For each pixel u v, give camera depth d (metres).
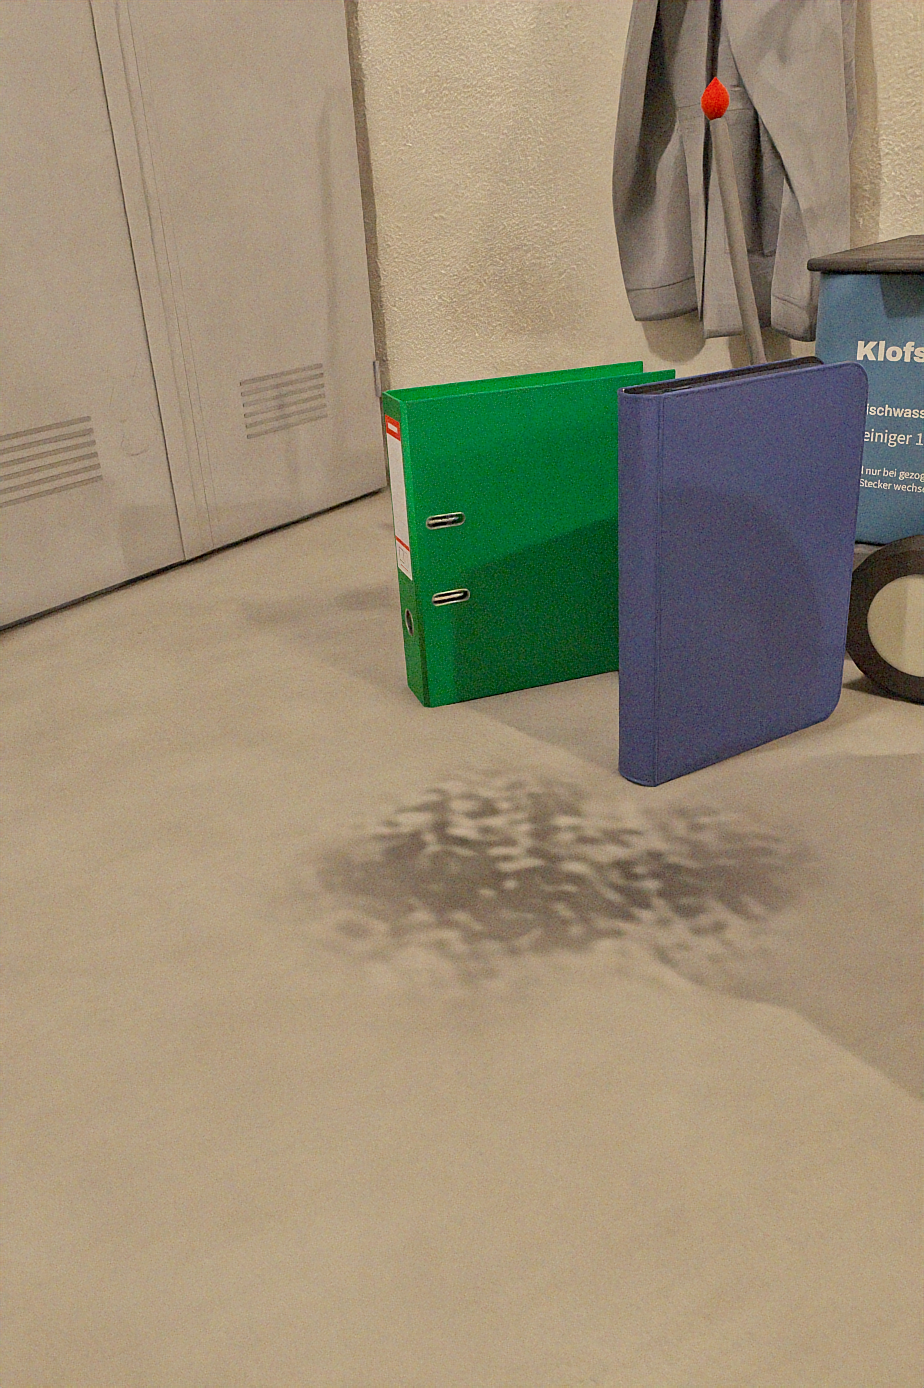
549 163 1.646
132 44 1.427
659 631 0.941
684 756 1.009
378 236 1.871
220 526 1.711
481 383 1.134
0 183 1.327
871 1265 0.560
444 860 0.913
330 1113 0.672
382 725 1.149
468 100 1.680
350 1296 0.561
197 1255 0.587
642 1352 0.525
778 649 1.027
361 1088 0.689
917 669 1.106
